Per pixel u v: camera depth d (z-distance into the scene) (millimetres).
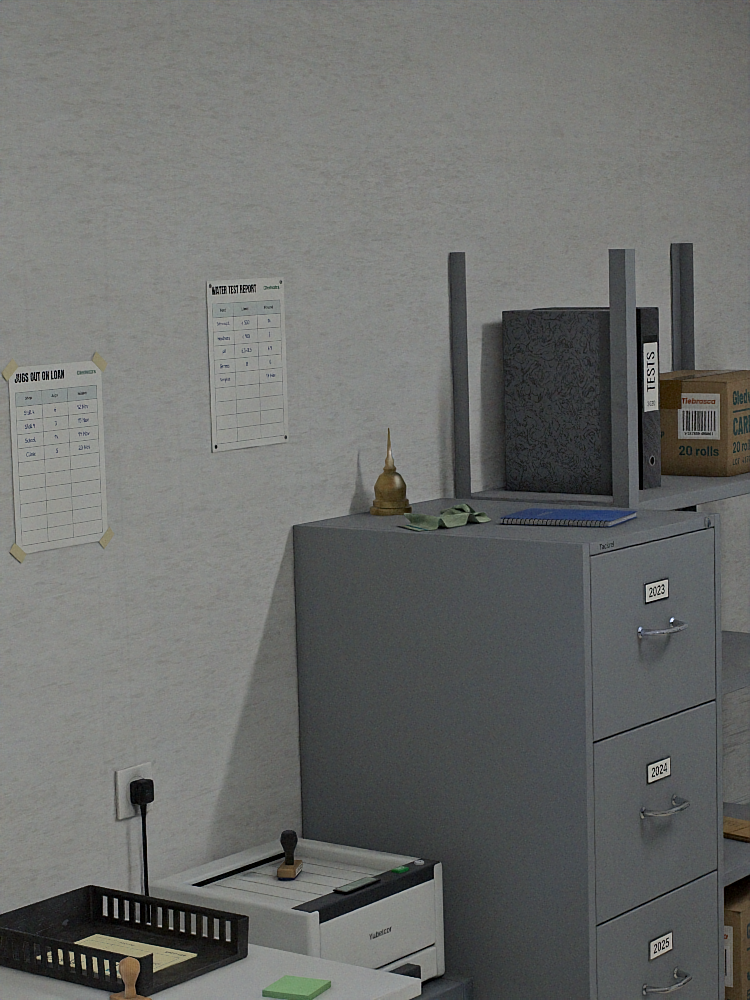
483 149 4746
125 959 3444
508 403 4756
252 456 4219
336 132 4366
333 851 4180
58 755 3862
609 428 4619
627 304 4439
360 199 4433
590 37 5045
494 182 4782
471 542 4074
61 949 3580
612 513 4251
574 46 4996
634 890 4128
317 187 4330
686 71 5374
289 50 4247
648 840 4158
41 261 3779
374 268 4478
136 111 3938
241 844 4245
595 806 4011
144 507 4000
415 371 4598
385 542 4187
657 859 4187
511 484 4773
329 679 4298
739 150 5589
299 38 4268
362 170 4434
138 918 4035
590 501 4548
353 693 4268
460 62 4669
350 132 4400
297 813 4369
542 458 4721
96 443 3896
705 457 4926
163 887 3969
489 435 4810
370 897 3911
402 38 4514
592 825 4006
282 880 4068
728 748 5683
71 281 3835
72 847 3898
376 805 4264
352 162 4409
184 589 4090
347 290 4415
